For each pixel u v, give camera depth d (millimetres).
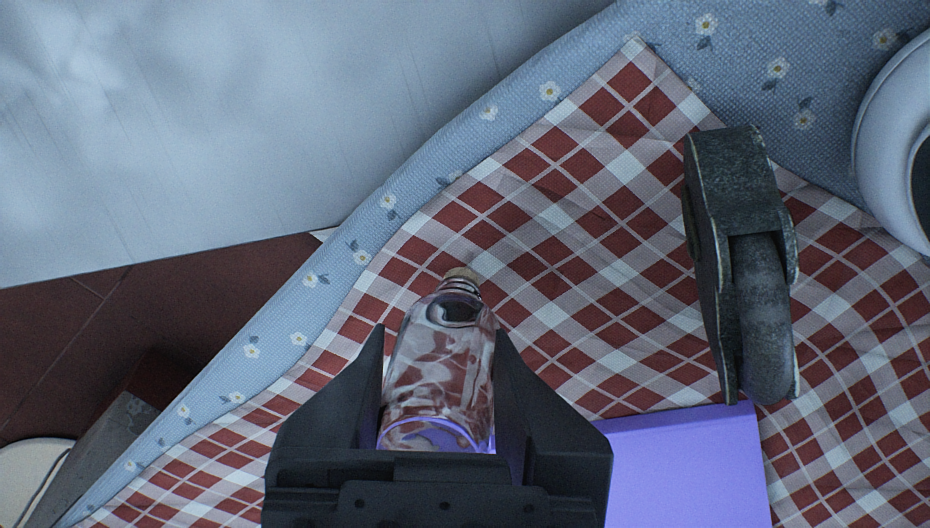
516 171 339
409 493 210
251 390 416
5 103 409
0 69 399
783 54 308
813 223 342
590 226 350
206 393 420
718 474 404
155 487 457
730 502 414
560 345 385
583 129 328
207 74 392
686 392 394
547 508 213
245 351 404
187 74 393
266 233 437
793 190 335
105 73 396
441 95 389
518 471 247
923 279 351
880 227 340
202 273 1463
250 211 430
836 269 352
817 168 331
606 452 230
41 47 392
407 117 396
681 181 336
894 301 358
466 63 380
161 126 409
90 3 379
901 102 276
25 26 387
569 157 334
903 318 362
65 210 439
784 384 251
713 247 257
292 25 377
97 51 391
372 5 369
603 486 233
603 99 321
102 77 397
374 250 367
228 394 419
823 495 422
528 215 349
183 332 1537
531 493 211
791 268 249
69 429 1694
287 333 395
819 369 381
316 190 421
